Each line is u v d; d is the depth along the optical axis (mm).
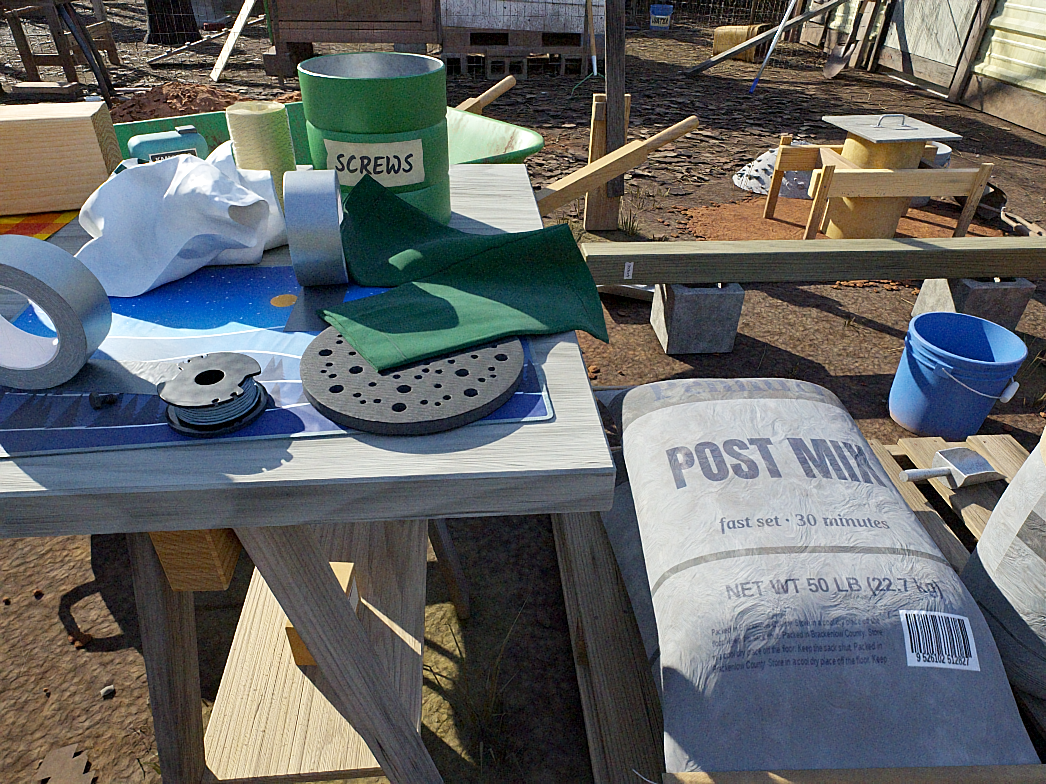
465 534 1366
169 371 458
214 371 421
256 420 417
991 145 3837
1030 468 897
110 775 974
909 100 4770
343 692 574
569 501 400
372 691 616
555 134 3858
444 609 1218
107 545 1325
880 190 2429
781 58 6123
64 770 975
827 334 2052
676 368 1880
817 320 2123
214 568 451
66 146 661
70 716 1044
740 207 2927
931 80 4920
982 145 3834
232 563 475
